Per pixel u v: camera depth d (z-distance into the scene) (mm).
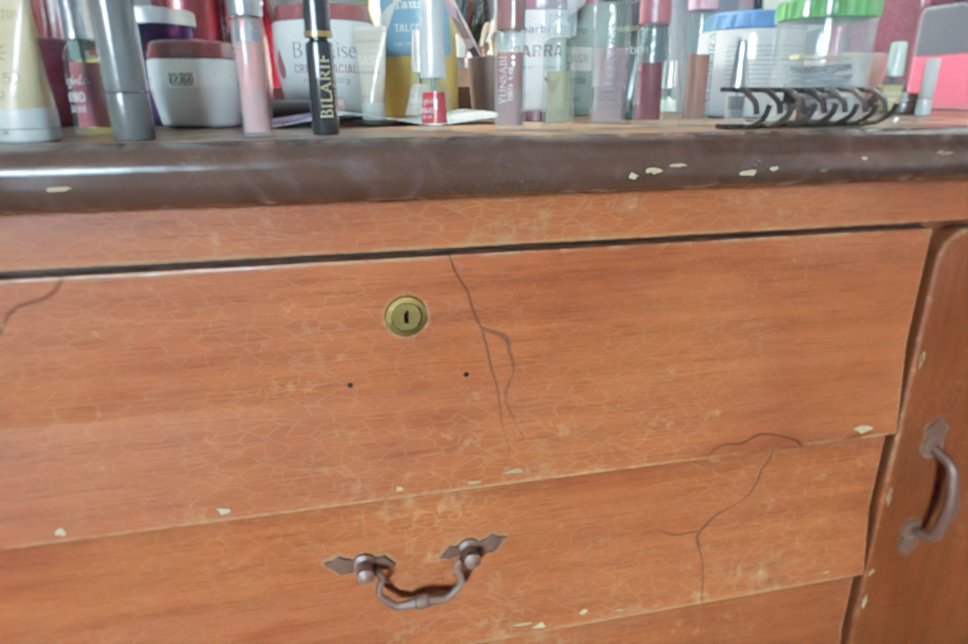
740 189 417
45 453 371
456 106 688
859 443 506
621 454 452
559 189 367
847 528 531
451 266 389
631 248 410
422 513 441
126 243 349
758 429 471
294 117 520
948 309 475
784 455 494
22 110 316
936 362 489
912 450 514
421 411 414
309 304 378
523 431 432
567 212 397
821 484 512
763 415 470
